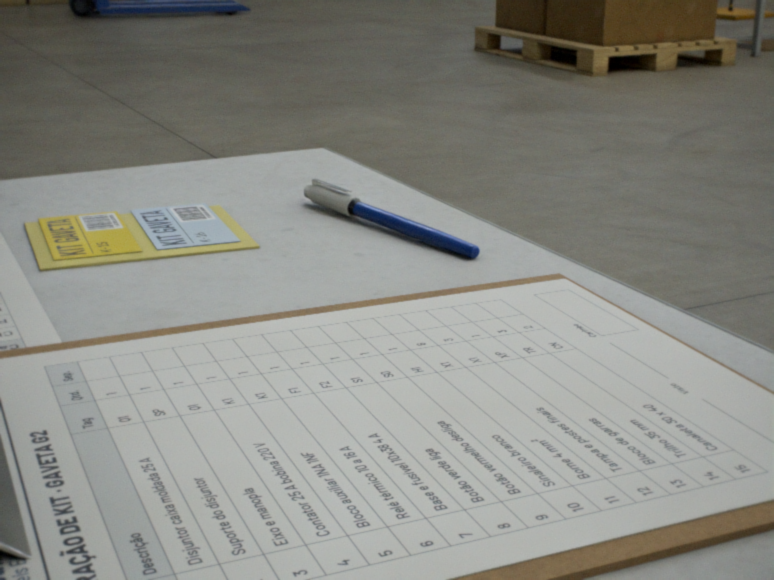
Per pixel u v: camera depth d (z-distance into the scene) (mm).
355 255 607
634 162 4172
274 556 325
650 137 4601
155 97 5430
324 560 323
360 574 317
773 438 397
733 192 3760
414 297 534
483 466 377
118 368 452
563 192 3748
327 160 821
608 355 467
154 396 427
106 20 8635
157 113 5040
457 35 7848
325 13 9219
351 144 4443
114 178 767
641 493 360
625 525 342
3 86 5710
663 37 6343
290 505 352
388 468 375
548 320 505
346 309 519
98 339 482
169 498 356
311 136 4584
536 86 5798
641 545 333
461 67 6414
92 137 4543
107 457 381
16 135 4572
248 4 9917
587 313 514
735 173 4016
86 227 646
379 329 494
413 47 7229
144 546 330
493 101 5375
